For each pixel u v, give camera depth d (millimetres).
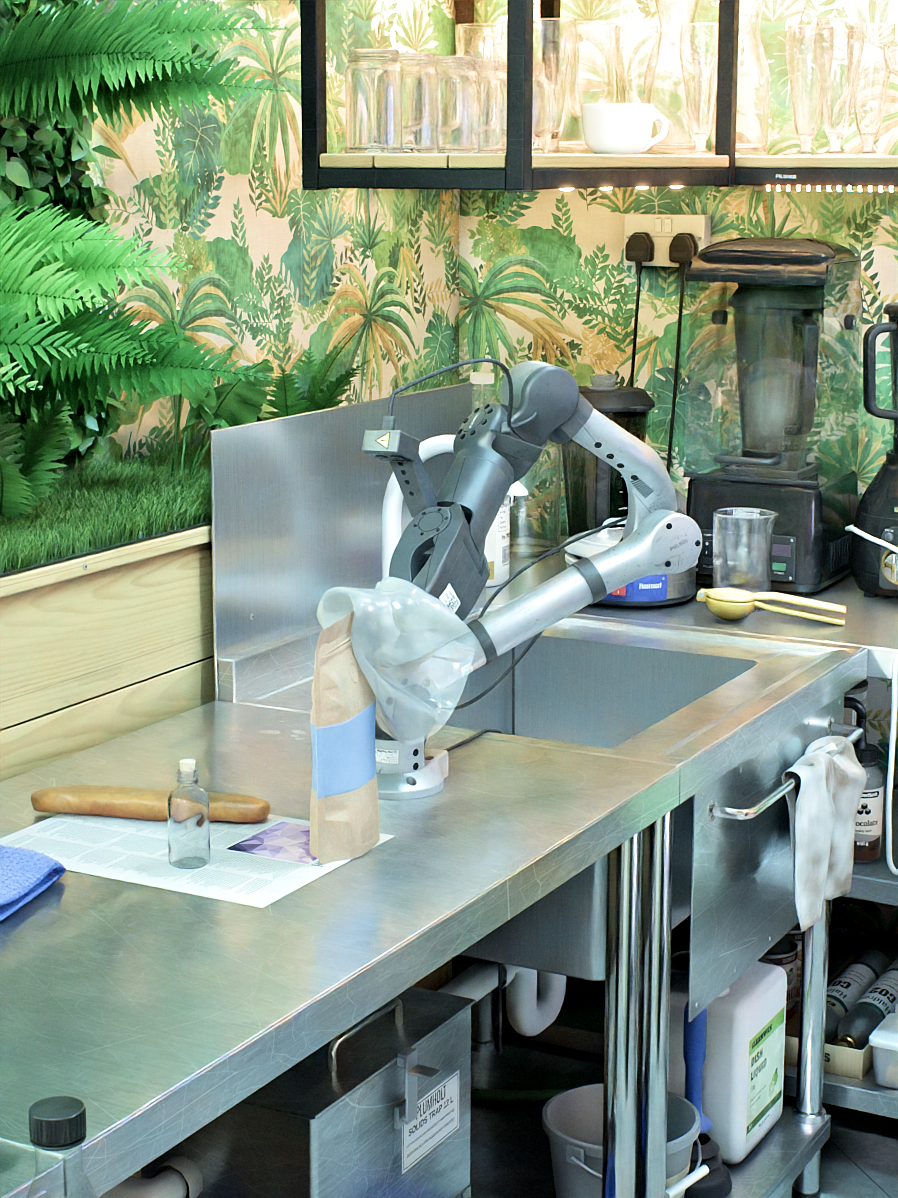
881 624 3092
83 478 2847
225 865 2025
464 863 2035
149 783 2294
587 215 3712
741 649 2972
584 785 2291
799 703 2711
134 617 2521
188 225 3108
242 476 2656
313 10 2705
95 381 2466
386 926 1867
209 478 2842
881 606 3218
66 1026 1650
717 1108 2904
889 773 2932
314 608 2838
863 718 3171
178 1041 1622
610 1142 2417
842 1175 3238
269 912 1901
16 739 2352
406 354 3709
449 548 2118
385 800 2235
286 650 2736
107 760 2382
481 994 2622
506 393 2269
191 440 3166
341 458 2862
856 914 3700
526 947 2553
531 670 3080
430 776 2266
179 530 2565
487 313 3838
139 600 2526
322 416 2809
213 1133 2191
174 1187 2178
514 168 2611
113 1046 1613
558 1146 2661
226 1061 1599
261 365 2771
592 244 3717
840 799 2695
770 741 2626
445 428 3112
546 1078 3198
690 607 3207
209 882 1977
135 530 2484
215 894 1945
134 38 2384
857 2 3426
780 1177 2897
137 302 3018
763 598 3092
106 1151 1474
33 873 1945
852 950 3638
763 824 2660
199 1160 2206
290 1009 1684
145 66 2473
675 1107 2754
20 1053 1600
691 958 2481
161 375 2438
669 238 3612
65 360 2352
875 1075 3140
